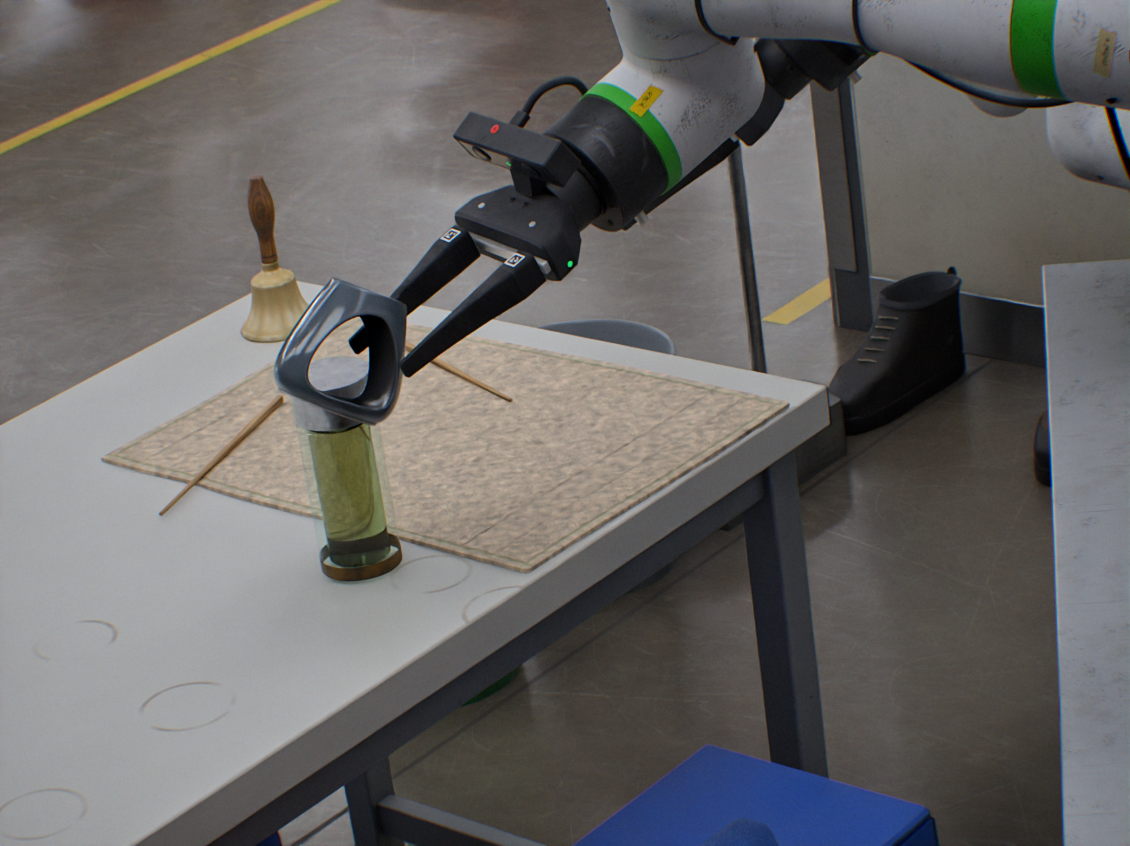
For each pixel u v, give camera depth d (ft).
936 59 7.601
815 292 16.374
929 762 11.915
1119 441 9.801
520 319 16.576
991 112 9.321
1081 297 10.897
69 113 21.092
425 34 21.621
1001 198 14.904
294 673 8.037
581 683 12.862
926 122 15.016
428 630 8.159
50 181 19.803
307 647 8.160
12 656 8.331
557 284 16.965
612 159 8.102
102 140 20.434
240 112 20.563
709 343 15.941
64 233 18.842
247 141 19.977
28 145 20.570
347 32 21.930
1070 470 9.660
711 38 8.092
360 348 8.102
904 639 12.832
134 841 7.363
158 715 7.922
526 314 16.629
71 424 9.745
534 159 7.929
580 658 13.061
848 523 13.872
